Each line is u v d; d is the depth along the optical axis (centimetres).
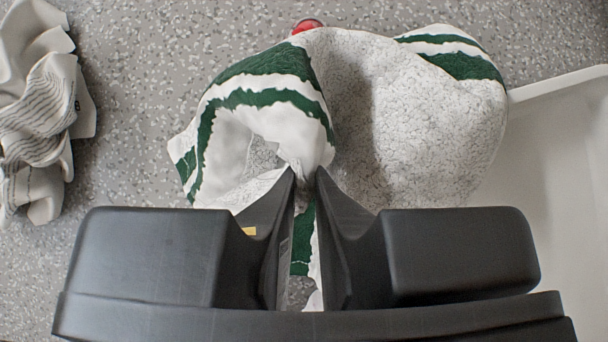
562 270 23.0
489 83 16.1
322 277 12.7
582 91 21.5
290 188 12.2
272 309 8.2
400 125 16.5
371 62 16.7
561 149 22.5
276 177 17.6
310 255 22.7
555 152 22.5
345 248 7.2
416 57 16.1
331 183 12.4
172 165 23.1
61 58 18.4
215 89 16.1
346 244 7.0
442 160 16.6
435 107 15.5
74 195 23.3
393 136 16.7
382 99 17.3
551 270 23.0
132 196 23.2
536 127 22.5
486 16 22.3
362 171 17.7
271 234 8.3
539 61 22.4
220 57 22.7
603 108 20.4
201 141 18.7
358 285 5.7
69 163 21.3
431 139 16.1
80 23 22.6
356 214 9.5
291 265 22.9
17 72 20.4
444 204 18.4
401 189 17.5
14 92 21.8
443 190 17.8
